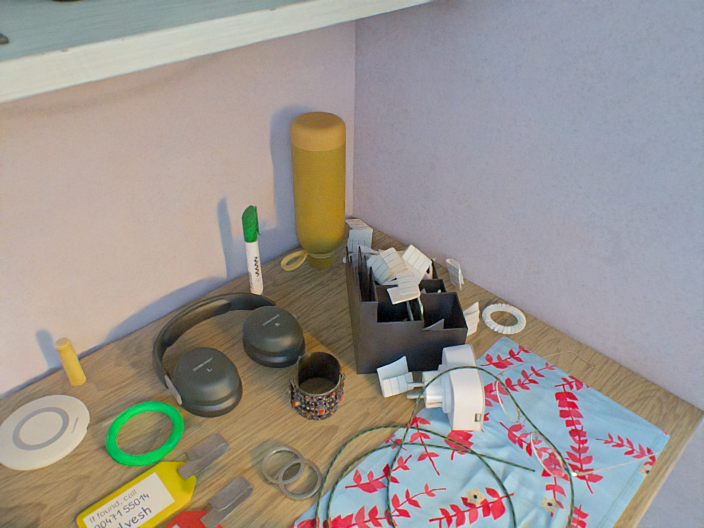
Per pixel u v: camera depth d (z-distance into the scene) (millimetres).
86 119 553
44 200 559
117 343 678
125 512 504
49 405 591
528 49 586
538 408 605
